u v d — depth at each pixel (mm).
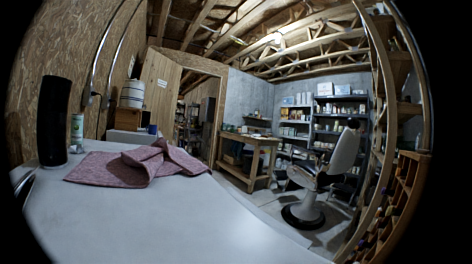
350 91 1505
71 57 259
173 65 2081
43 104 91
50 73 156
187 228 135
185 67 2371
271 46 2103
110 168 230
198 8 1458
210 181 300
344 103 1791
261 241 117
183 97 6855
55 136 127
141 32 1348
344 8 526
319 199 1481
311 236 776
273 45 2220
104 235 73
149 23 1589
